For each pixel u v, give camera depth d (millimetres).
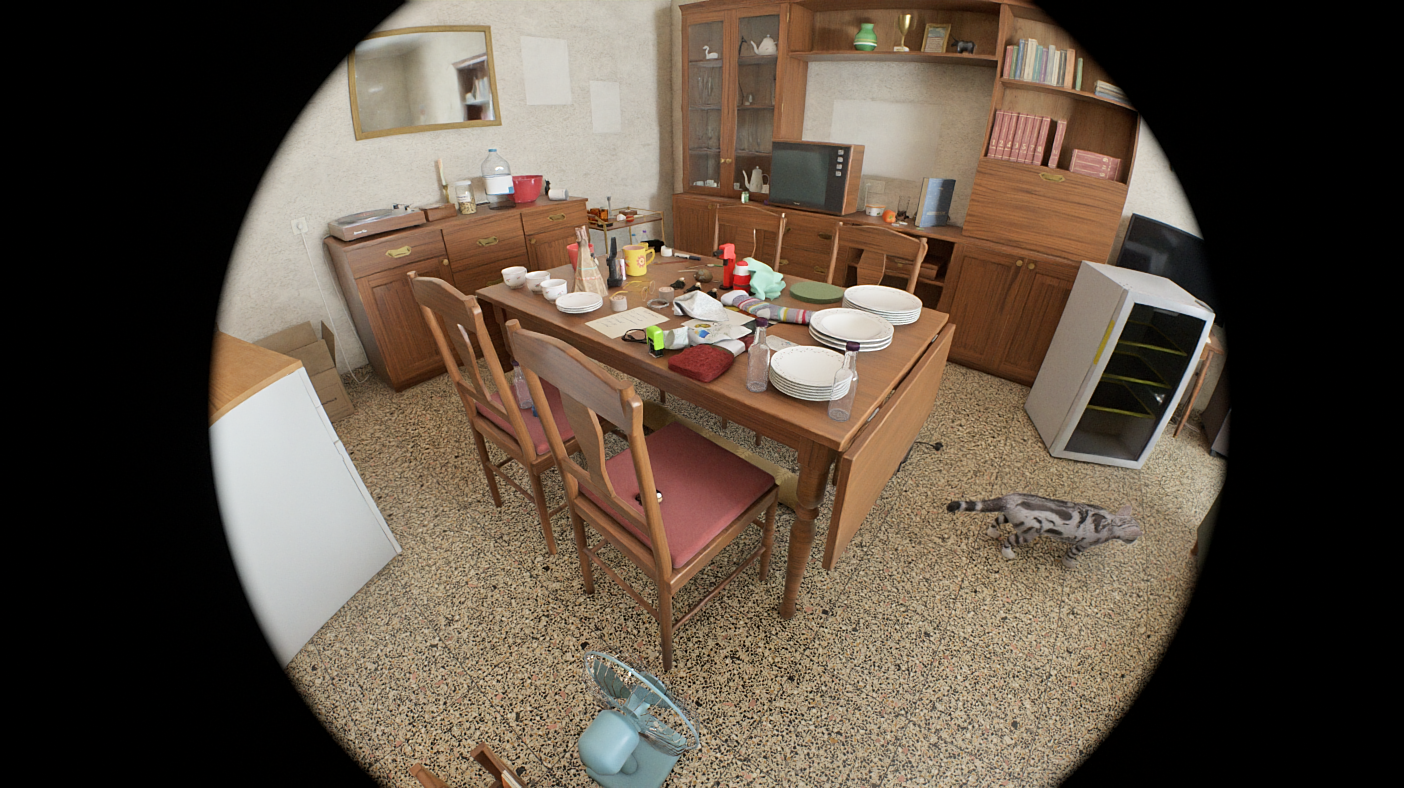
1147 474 1901
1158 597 1328
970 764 972
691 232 3586
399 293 2158
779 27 2582
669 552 947
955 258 2491
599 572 1465
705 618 1337
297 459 1089
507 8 2334
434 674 1136
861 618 1340
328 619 1225
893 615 1347
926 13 2305
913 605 1376
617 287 1598
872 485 1113
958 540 1600
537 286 1500
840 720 1087
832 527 972
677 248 3749
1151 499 1756
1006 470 1936
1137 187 2067
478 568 1452
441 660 1173
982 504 1494
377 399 2314
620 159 3471
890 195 2966
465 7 2141
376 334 2131
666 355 1151
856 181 2773
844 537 1037
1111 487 1832
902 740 1038
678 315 1384
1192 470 1914
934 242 2914
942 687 1150
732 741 1044
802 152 2756
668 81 3535
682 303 1328
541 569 1464
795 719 1091
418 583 1383
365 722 987
